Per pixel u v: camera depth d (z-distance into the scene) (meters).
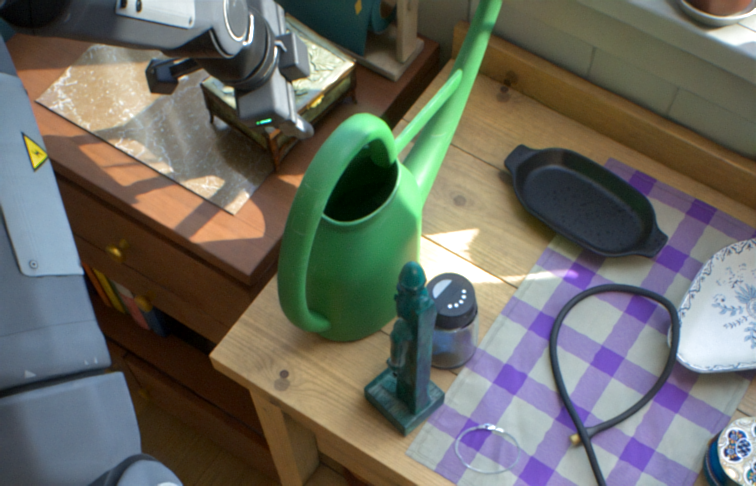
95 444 0.439
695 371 0.856
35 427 0.422
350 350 0.867
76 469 0.434
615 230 0.907
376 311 0.834
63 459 0.430
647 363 0.860
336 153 0.665
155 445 1.751
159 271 1.031
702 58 0.811
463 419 0.839
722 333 0.861
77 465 0.434
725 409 0.842
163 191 0.936
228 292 0.956
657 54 0.857
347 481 1.168
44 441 0.425
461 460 0.822
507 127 0.965
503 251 0.908
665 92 0.901
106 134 0.961
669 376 0.854
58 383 0.435
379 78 0.991
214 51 0.688
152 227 0.942
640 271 0.897
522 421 0.838
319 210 0.674
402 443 0.831
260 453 1.502
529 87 0.967
